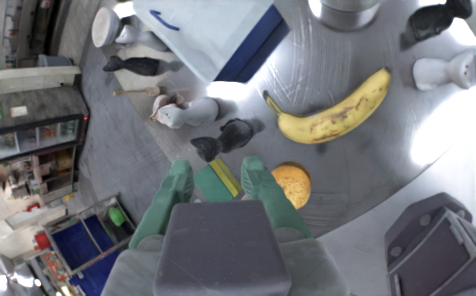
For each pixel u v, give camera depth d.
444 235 0.153
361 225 0.336
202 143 0.246
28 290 2.086
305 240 0.066
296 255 0.059
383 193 0.222
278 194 0.123
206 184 0.364
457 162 0.202
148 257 0.060
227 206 0.061
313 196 0.284
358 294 0.344
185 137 0.400
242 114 0.324
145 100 0.447
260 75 0.295
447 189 0.217
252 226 0.051
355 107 0.202
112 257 1.940
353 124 0.209
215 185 0.353
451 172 0.211
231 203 0.062
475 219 0.161
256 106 0.309
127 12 0.437
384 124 0.212
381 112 0.212
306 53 0.252
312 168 0.279
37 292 2.219
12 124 1.364
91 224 2.058
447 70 0.106
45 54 3.640
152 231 0.092
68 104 2.065
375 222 0.317
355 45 0.214
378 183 0.226
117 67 0.340
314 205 0.285
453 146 0.206
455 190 0.204
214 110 0.332
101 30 0.465
